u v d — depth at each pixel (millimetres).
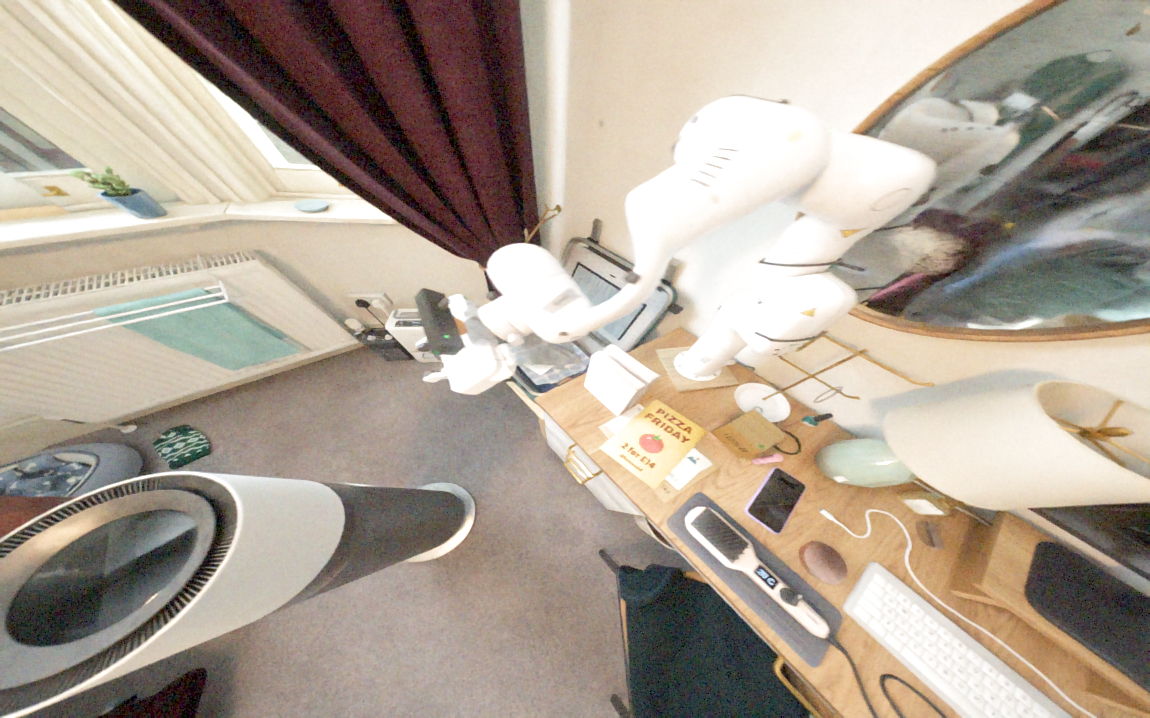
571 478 1225
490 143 696
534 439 1327
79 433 1170
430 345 321
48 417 1014
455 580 973
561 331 285
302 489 446
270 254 1057
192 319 940
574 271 1053
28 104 634
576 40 626
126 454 1073
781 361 739
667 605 636
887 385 589
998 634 464
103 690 766
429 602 932
